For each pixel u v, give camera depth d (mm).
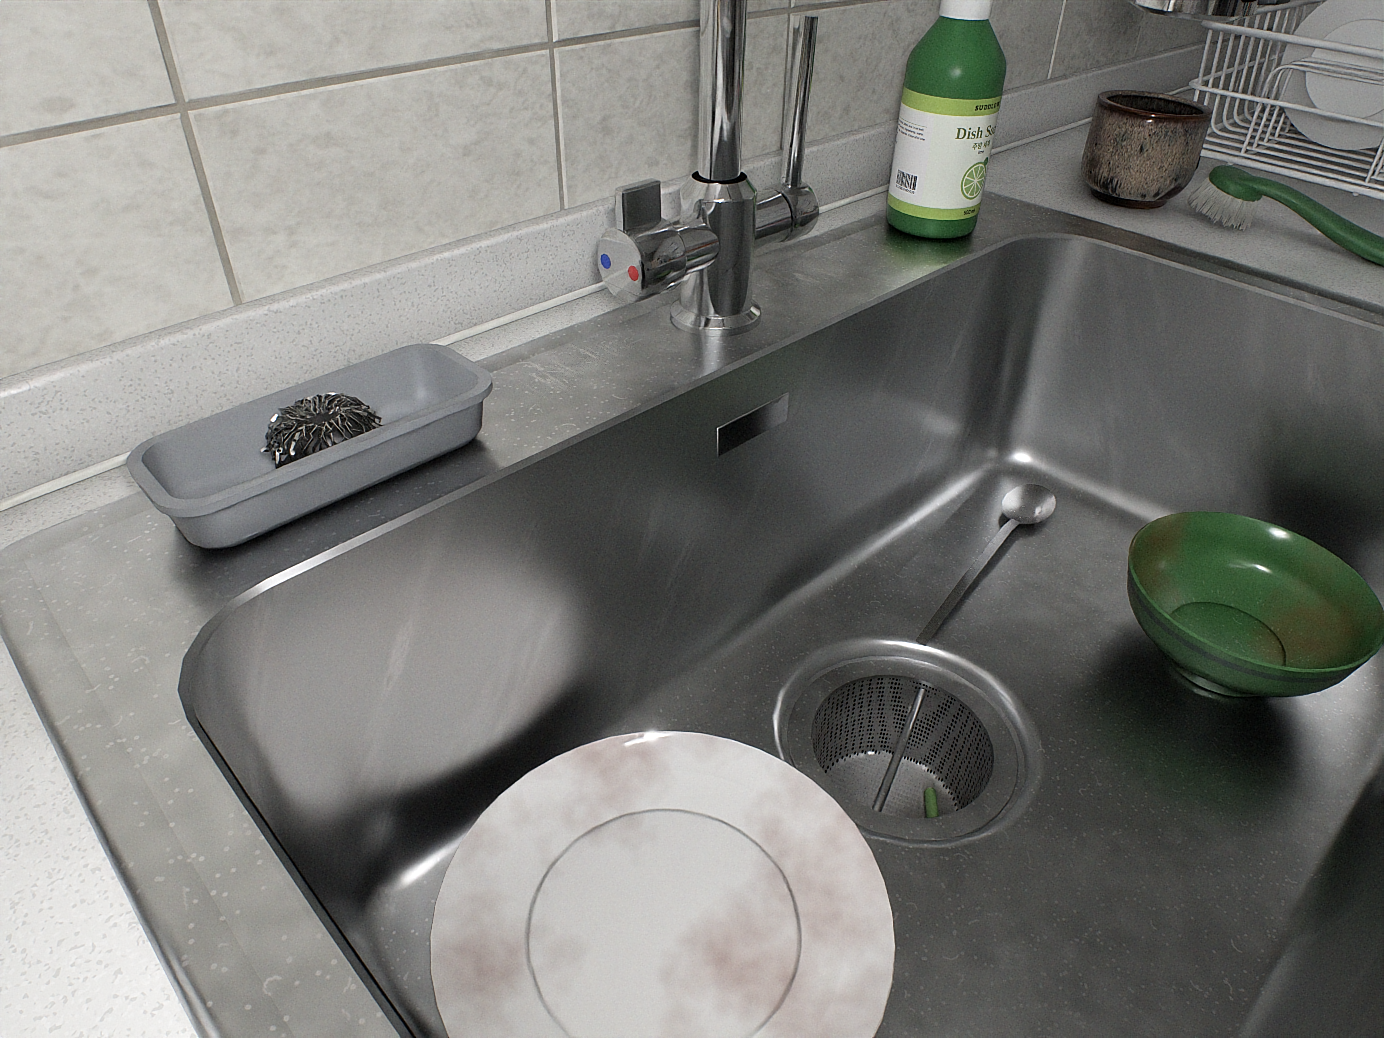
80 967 228
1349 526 600
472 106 478
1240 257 639
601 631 502
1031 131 873
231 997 220
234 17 381
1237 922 440
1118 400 687
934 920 444
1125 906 448
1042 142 874
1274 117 800
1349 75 704
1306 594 585
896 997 413
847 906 430
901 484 684
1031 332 704
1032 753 528
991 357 704
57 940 234
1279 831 481
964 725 575
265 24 391
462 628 428
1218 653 507
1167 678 573
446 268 492
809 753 539
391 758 429
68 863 252
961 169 612
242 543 365
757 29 593
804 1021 390
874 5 661
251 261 433
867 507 661
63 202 367
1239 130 849
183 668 311
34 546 360
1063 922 442
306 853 393
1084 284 671
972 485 739
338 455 365
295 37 402
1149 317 646
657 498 490
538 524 435
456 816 474
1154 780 510
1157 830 483
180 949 229
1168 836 480
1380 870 404
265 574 350
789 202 521
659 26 540
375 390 430
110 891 246
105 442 406
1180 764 519
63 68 346
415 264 479
